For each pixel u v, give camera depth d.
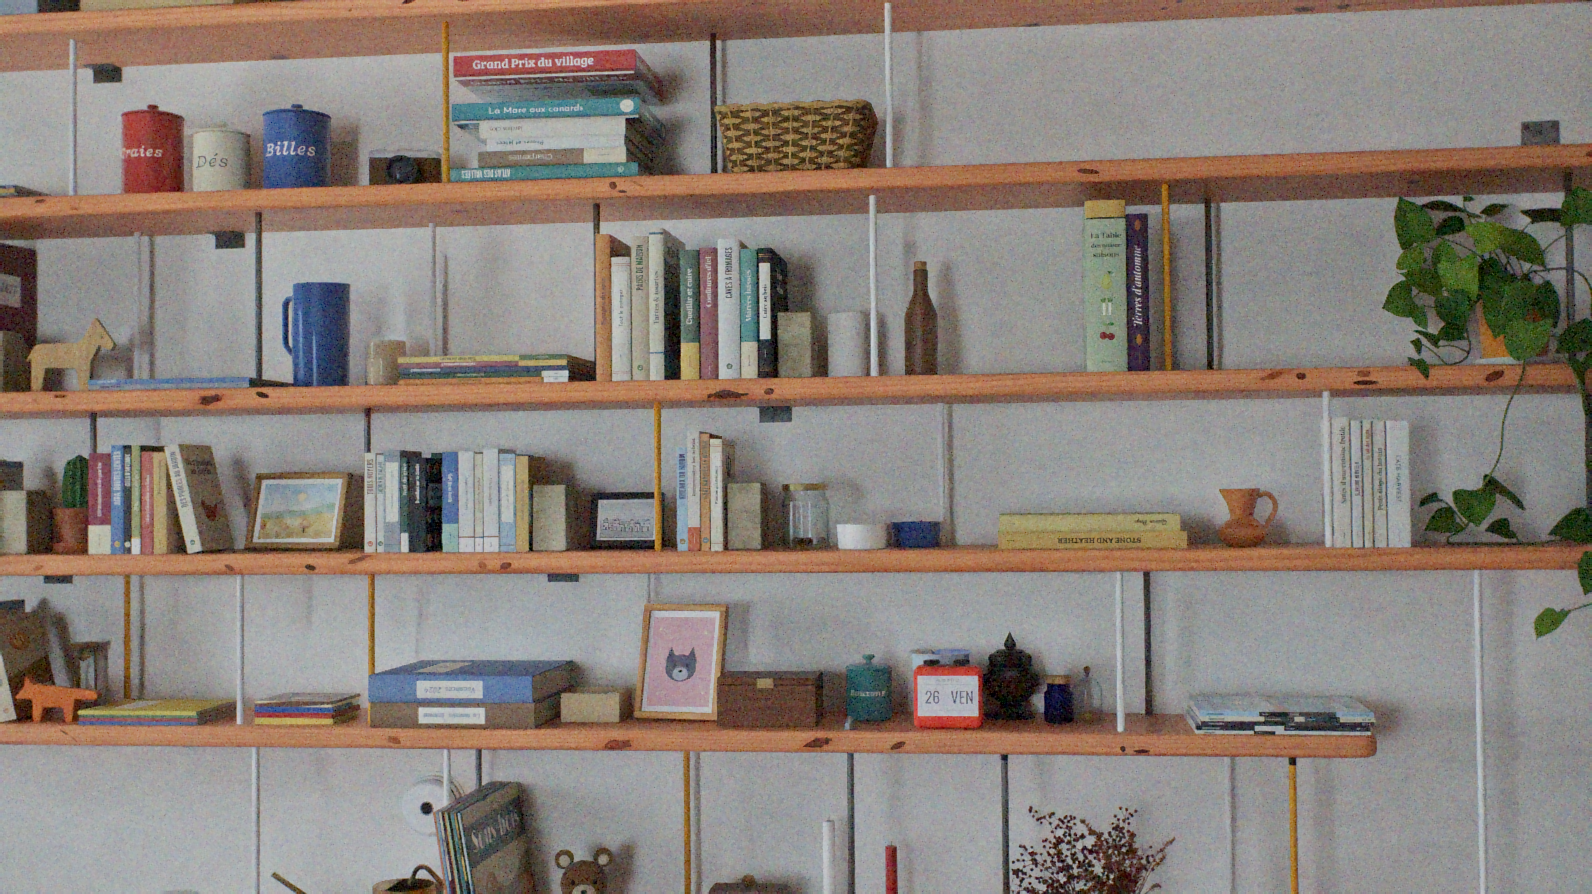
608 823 3.201
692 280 2.950
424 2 3.006
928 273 3.150
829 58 3.184
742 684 2.954
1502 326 2.787
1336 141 3.061
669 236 3.015
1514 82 3.024
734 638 3.179
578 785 3.210
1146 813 3.074
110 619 3.340
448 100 3.056
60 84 3.382
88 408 3.071
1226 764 3.024
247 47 3.219
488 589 3.243
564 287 3.238
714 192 2.933
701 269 2.952
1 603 3.195
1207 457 3.076
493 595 3.241
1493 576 3.007
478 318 3.259
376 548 3.036
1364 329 3.046
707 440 2.949
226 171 3.141
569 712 3.028
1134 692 3.082
